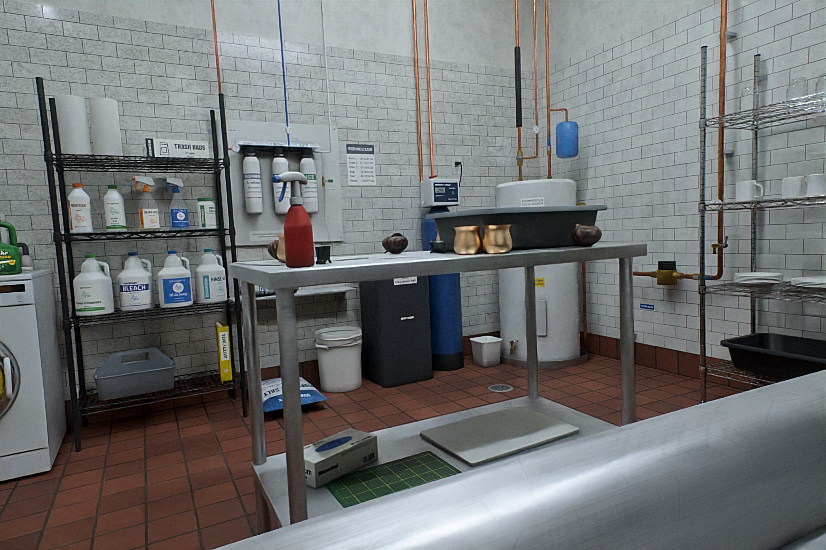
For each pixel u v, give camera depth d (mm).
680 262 3163
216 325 2873
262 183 3180
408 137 3636
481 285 3983
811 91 2518
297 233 1220
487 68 3907
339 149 3411
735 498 120
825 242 2511
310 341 3386
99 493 2052
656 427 131
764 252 2747
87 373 2833
